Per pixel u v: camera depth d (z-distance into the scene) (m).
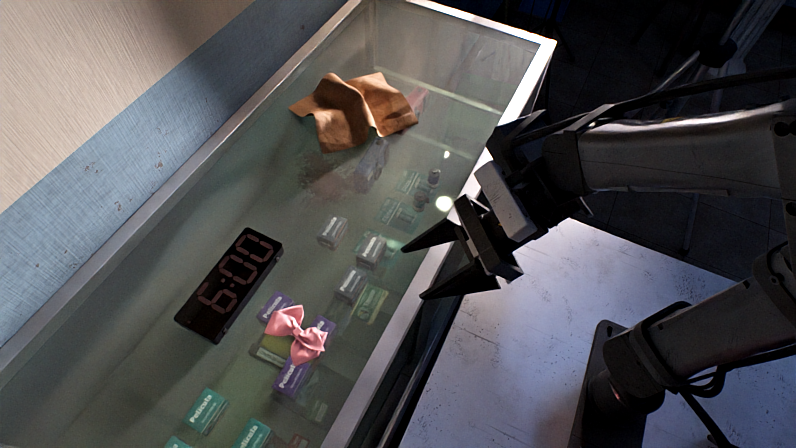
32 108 0.519
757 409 0.567
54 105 0.540
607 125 0.414
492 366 0.587
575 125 0.437
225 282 0.635
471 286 0.576
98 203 0.651
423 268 0.680
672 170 0.339
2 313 0.582
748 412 0.565
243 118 0.832
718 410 0.565
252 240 0.672
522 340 0.606
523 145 0.526
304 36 0.944
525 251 0.679
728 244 1.849
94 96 0.582
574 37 2.548
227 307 0.617
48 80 0.523
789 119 0.241
